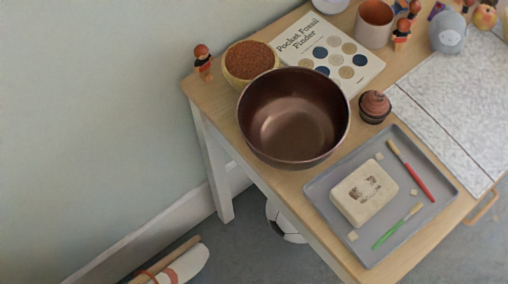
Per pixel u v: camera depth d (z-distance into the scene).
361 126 0.998
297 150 0.970
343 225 0.898
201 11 0.986
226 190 1.474
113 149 1.114
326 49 1.076
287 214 1.031
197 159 1.407
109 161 1.136
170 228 1.554
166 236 1.576
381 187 0.897
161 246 1.606
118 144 1.114
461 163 0.948
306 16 1.123
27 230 1.097
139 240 1.477
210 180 1.425
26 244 1.131
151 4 0.883
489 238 1.609
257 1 1.081
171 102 1.138
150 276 1.024
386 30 1.035
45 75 0.828
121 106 1.030
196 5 0.964
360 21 1.035
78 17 0.790
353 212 0.876
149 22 0.913
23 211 1.040
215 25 1.047
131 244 1.464
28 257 1.175
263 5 1.105
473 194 0.916
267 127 0.993
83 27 0.813
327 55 1.068
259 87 0.963
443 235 0.884
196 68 1.009
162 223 1.499
